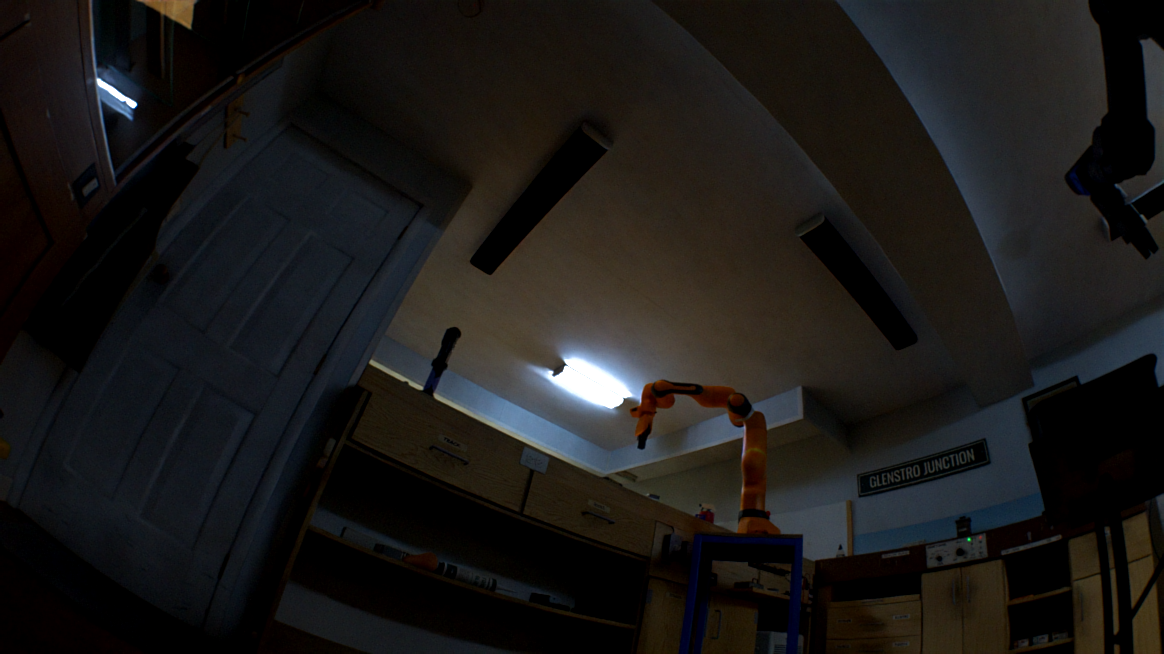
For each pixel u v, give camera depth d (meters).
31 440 0.716
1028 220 1.623
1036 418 0.552
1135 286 1.564
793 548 1.636
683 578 1.844
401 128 2.060
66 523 0.736
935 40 1.206
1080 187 0.621
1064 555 1.577
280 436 1.343
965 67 1.234
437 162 2.206
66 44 0.243
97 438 0.914
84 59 0.293
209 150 1.203
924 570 1.910
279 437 1.339
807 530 3.250
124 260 0.958
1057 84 1.083
